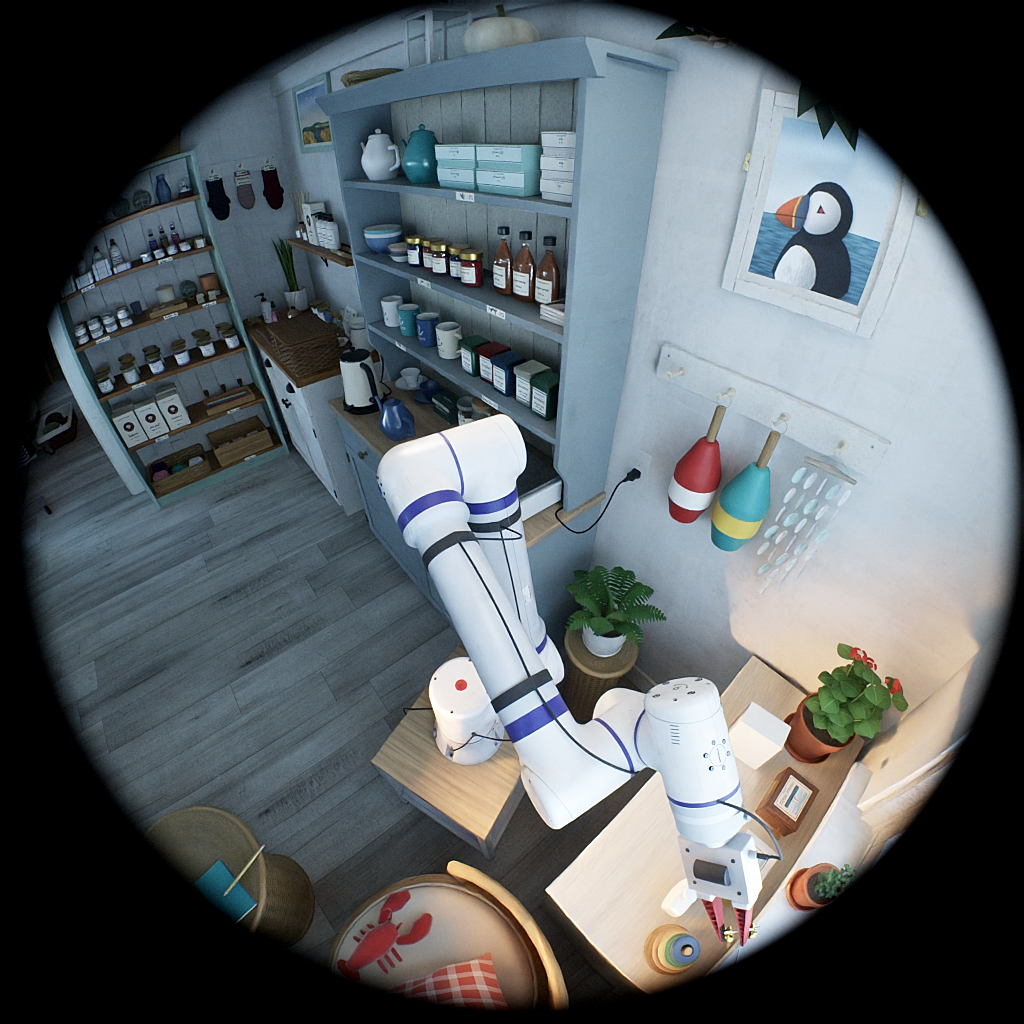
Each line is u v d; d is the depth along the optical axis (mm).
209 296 2205
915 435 698
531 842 1373
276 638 1931
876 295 641
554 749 591
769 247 749
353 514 2543
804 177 647
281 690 1749
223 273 2166
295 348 1903
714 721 525
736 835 527
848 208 619
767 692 1120
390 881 1272
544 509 1342
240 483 2747
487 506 873
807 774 957
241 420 2911
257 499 2633
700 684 561
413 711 1263
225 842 941
